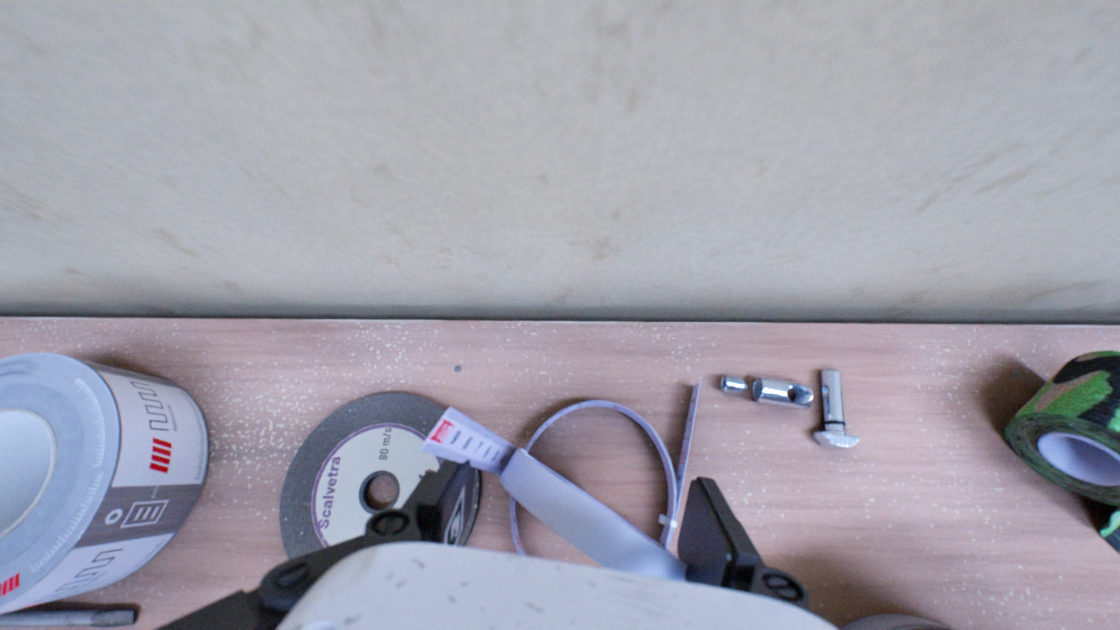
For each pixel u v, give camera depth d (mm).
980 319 258
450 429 115
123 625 194
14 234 179
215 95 110
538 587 73
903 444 215
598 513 123
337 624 62
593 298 236
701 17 89
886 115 113
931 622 180
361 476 209
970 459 212
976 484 208
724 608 74
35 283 228
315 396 230
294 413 227
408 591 69
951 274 201
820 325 238
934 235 169
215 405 229
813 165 132
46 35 95
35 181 144
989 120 114
